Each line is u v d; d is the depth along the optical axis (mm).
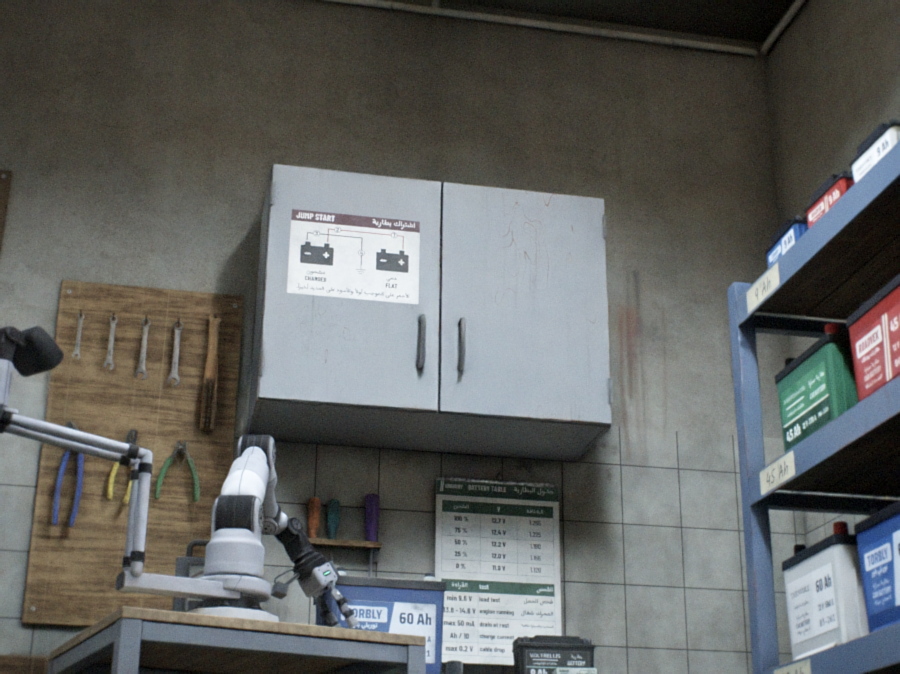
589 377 3182
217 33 3653
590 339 3217
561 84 3810
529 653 2738
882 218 2465
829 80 3551
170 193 3463
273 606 3150
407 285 3173
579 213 3331
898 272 2677
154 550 3127
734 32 3953
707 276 3685
